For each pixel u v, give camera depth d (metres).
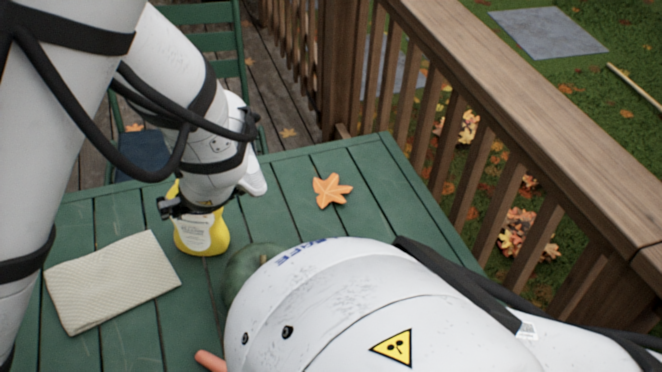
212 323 0.838
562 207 0.939
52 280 0.868
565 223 2.024
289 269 0.181
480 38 1.117
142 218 0.988
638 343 0.321
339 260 0.177
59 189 0.285
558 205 1.012
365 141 1.182
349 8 1.808
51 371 0.769
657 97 2.708
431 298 0.156
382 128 1.804
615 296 0.828
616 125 2.515
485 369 0.131
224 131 0.365
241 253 0.808
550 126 0.906
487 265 1.855
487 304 0.178
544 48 3.005
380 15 1.623
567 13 3.352
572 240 1.980
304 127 2.394
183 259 0.924
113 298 0.853
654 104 2.602
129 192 1.034
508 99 0.959
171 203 0.742
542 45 3.029
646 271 0.715
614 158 0.853
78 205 1.003
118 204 1.010
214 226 0.877
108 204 1.009
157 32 0.365
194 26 3.004
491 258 1.899
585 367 0.250
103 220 0.980
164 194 1.035
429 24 1.152
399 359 0.132
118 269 0.895
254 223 0.992
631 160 0.851
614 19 3.327
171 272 0.895
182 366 0.785
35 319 0.828
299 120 2.429
